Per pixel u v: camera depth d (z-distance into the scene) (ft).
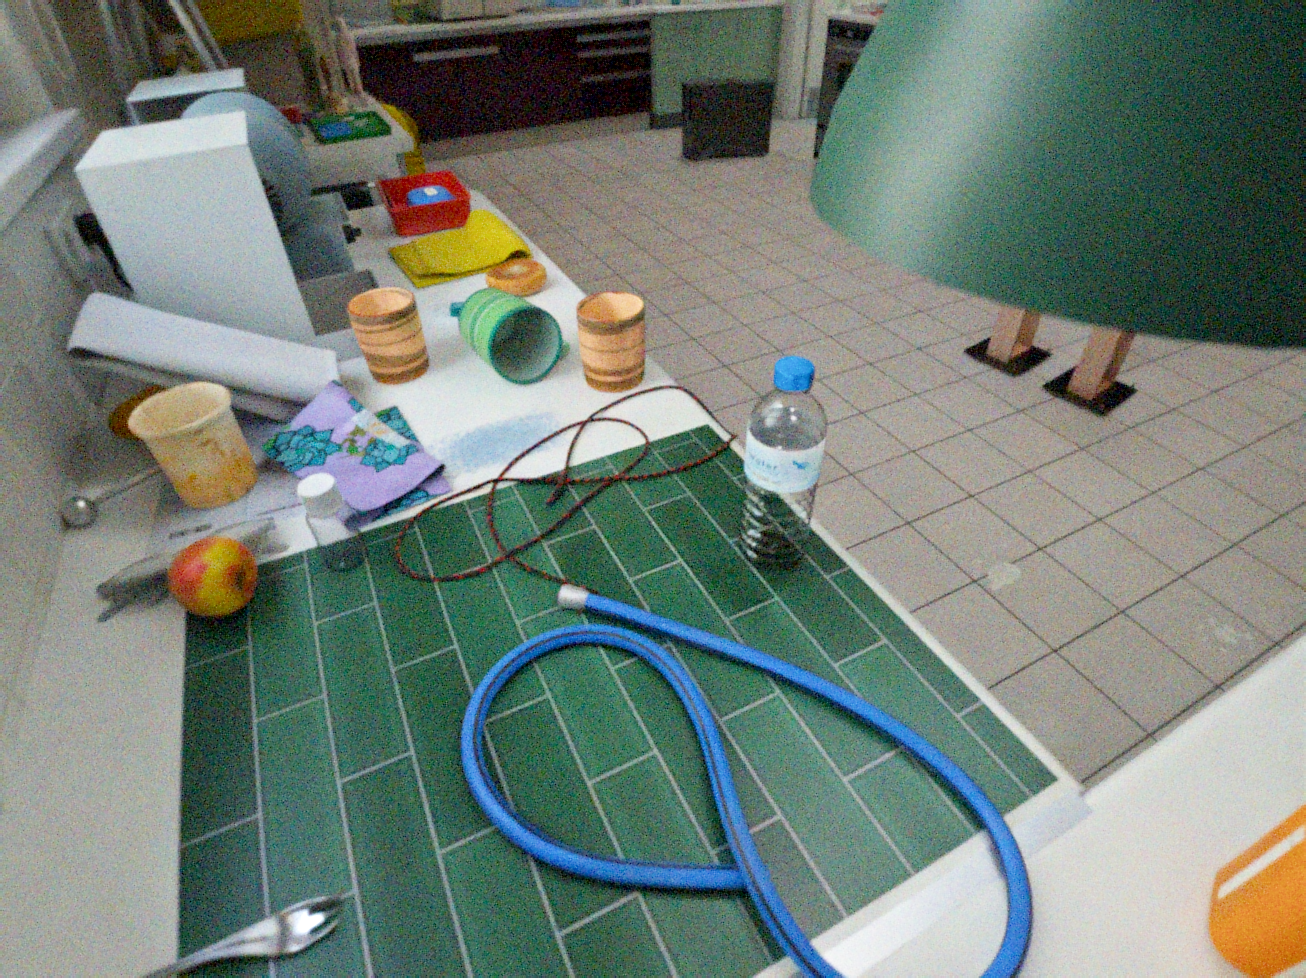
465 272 3.373
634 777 1.378
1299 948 0.965
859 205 0.489
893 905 1.183
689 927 1.164
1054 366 8.290
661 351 8.757
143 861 1.258
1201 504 6.297
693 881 1.188
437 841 1.286
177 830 1.305
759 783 1.362
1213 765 1.356
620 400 2.446
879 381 8.090
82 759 1.421
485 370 2.655
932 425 7.375
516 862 1.254
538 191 14.176
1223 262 0.356
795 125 18.360
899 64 0.455
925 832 1.277
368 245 3.756
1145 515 6.200
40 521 1.858
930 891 1.197
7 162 2.251
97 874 1.238
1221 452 6.904
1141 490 6.472
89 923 1.172
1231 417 7.387
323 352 2.473
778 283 10.309
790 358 1.510
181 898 1.206
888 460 6.926
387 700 1.527
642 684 1.548
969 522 6.189
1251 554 5.787
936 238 0.436
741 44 17.793
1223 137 0.339
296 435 2.195
